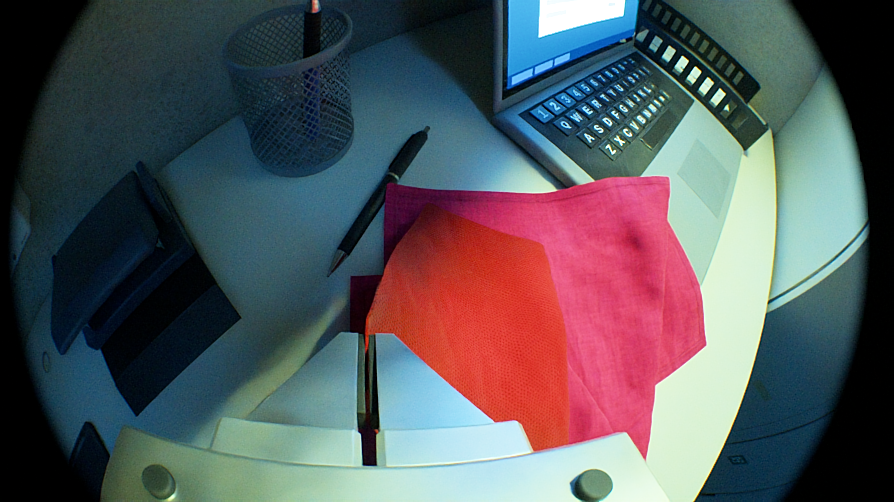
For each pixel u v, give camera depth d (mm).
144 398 154
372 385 84
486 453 61
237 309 195
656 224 228
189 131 234
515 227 248
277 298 202
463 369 156
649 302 220
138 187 160
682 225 259
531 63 268
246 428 57
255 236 218
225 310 190
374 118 277
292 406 69
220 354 181
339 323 202
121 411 145
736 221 303
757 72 434
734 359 227
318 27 149
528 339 183
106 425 135
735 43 437
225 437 54
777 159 431
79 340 154
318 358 88
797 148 353
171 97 197
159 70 171
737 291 260
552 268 228
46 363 128
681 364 218
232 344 185
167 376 165
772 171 388
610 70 349
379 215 238
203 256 205
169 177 226
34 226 120
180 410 159
